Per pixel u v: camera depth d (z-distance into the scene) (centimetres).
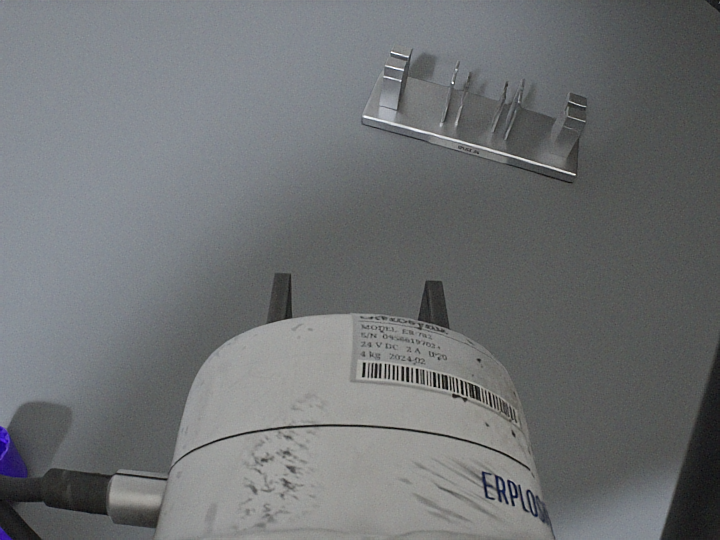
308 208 31.0
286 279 13.8
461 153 34.5
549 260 30.8
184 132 33.2
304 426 9.0
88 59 36.3
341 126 34.7
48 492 9.6
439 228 31.2
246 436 9.1
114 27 38.4
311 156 33.1
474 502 8.4
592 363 27.6
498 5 44.5
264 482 8.3
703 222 33.8
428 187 32.7
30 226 28.5
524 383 26.7
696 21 48.3
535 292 29.6
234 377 10.3
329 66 37.8
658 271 31.2
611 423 26.0
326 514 7.7
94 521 21.2
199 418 10.0
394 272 29.4
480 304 28.8
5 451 19.7
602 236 32.2
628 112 38.8
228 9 40.6
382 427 9.0
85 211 29.4
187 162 32.0
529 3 45.4
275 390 9.7
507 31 42.5
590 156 35.7
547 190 33.6
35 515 20.9
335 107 35.6
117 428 23.5
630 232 32.6
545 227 32.0
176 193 30.7
